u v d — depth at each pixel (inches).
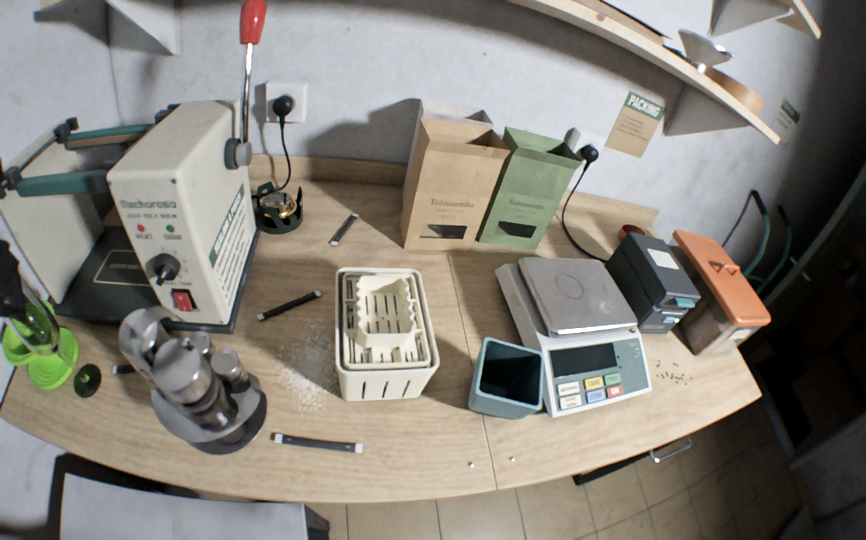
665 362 22.94
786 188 38.34
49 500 10.03
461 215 24.80
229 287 17.07
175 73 20.82
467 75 25.71
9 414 8.11
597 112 28.88
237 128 16.07
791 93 25.30
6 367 9.61
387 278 17.31
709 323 22.75
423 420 16.84
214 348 13.64
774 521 36.72
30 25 7.40
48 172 11.65
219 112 14.28
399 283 17.69
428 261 25.75
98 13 13.60
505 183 24.64
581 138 29.37
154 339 9.49
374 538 36.27
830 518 27.17
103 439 10.71
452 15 21.89
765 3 14.14
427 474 14.73
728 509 41.30
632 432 18.02
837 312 70.55
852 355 82.64
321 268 22.99
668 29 22.18
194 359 9.46
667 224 41.35
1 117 7.90
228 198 16.17
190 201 11.48
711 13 20.13
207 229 13.58
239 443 13.51
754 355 78.41
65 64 12.41
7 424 8.50
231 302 17.43
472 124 24.33
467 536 38.49
